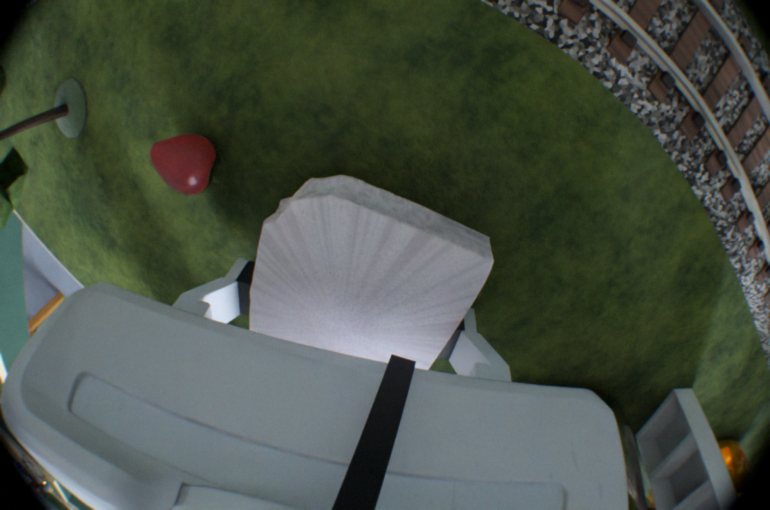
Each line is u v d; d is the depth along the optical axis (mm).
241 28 124
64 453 53
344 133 140
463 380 115
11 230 312
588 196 139
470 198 146
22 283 385
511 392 112
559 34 110
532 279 159
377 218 114
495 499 82
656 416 190
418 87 129
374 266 122
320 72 130
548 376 184
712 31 93
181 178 130
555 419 104
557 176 137
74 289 1460
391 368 112
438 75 126
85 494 56
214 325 113
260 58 129
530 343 175
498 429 100
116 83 137
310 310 133
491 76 124
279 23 122
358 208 114
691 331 162
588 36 108
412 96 131
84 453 56
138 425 78
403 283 124
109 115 144
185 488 66
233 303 149
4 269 323
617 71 112
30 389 64
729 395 185
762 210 121
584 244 148
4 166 105
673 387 182
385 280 124
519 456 92
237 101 138
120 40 127
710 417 196
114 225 174
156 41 127
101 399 80
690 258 143
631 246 145
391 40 122
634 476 131
